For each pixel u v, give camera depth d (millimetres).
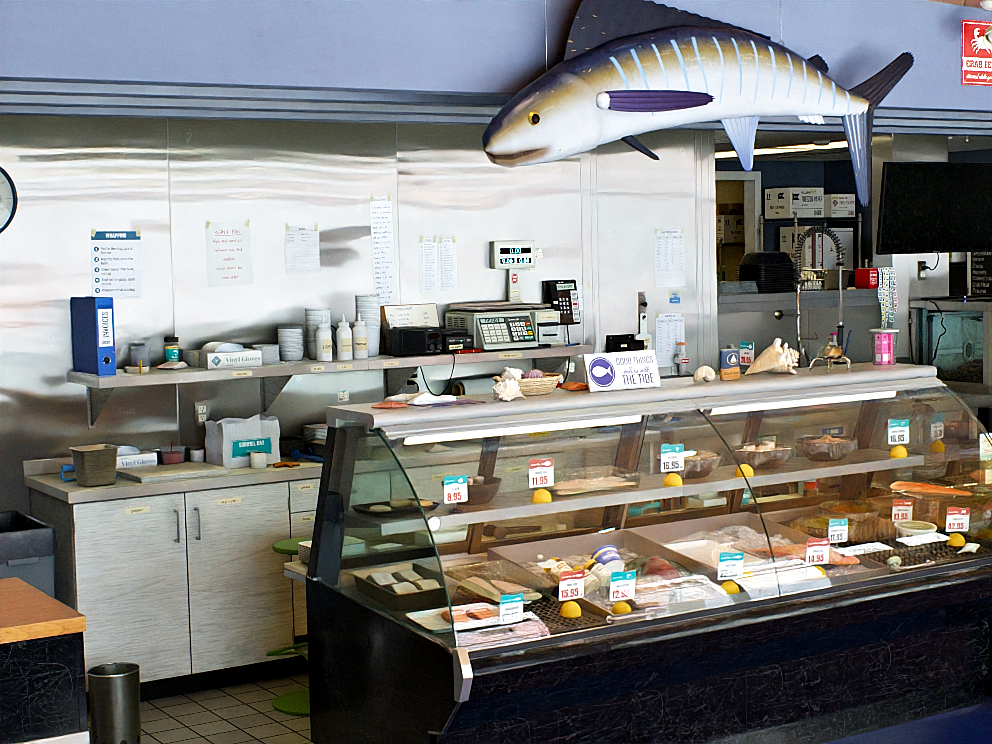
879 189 9502
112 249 6963
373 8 5283
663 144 8515
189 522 6592
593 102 5438
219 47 5007
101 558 6403
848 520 6368
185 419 7181
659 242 8533
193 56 4964
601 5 5538
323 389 7534
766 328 8960
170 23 4920
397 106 6252
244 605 6740
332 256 7524
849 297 9277
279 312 7396
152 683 6633
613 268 8384
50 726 4144
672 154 8550
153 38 4894
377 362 7203
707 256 8706
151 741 6075
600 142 5542
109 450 6450
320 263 7493
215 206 7205
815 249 13660
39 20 4708
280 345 7228
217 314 7236
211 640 6670
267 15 5087
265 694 6682
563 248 8211
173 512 6553
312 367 7034
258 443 6953
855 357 9332
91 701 5940
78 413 6922
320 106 6079
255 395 7354
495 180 7975
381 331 7638
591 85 5439
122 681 5911
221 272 7235
